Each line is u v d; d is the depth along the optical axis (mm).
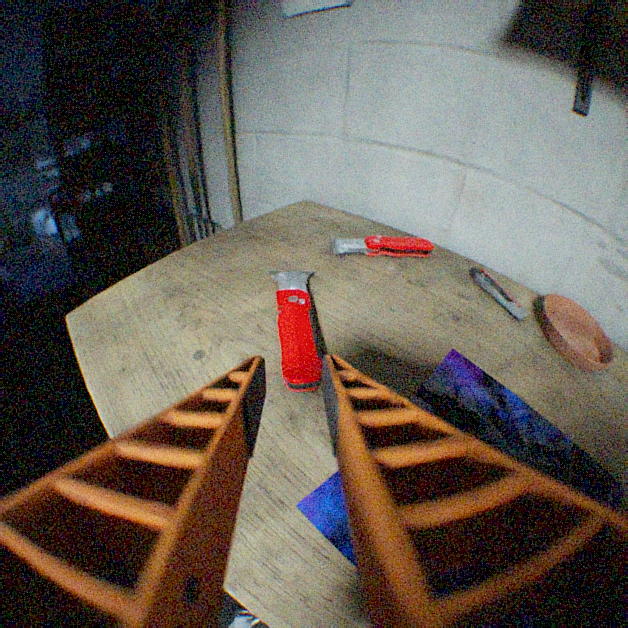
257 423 71
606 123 140
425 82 291
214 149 692
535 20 112
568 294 314
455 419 194
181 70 481
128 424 178
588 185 214
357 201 512
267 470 166
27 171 2806
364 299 312
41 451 732
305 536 132
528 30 132
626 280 220
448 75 262
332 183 524
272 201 667
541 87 183
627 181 159
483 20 164
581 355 211
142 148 1005
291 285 303
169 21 420
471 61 225
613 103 113
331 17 284
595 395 195
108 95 768
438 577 102
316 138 482
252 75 461
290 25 330
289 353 221
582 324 280
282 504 148
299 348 226
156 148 812
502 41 172
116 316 274
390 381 226
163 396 203
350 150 453
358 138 428
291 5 289
